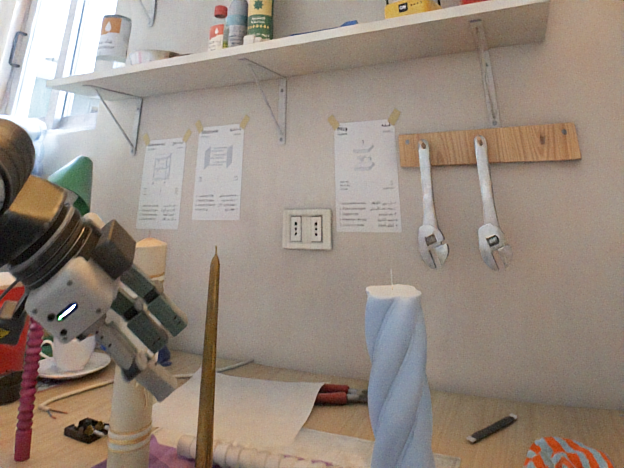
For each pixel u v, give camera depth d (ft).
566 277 2.385
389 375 1.550
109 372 2.784
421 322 1.661
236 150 3.524
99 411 2.251
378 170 2.996
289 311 2.949
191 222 3.491
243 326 3.048
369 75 3.249
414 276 2.700
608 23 2.695
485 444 1.893
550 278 2.413
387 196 2.916
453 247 2.661
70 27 5.205
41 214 1.160
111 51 3.880
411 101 3.055
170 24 4.307
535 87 2.753
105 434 2.009
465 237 2.651
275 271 3.077
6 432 1.963
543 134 2.436
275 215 3.210
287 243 3.075
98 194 3.997
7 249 1.111
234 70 3.311
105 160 4.094
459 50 2.959
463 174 2.767
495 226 2.438
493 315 2.469
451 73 3.000
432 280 2.652
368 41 2.739
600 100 2.583
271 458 1.704
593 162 2.501
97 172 4.089
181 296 3.321
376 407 1.560
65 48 5.118
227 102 3.717
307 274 2.977
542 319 2.370
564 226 2.462
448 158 2.777
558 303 2.363
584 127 2.574
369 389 1.589
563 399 2.222
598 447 1.791
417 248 2.743
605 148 2.498
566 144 2.532
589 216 2.429
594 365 2.215
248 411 2.257
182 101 3.929
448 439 1.949
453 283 2.601
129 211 3.786
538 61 2.793
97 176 4.073
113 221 1.324
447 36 2.683
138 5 4.599
